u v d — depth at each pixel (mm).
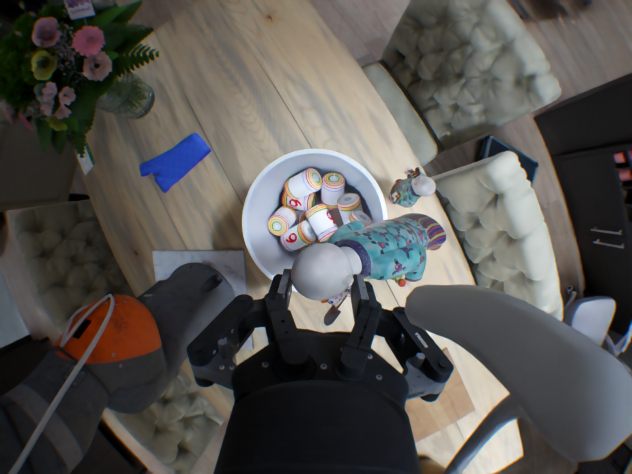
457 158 1420
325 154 438
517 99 554
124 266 776
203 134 718
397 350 153
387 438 64
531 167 1276
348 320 755
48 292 580
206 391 811
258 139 713
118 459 1631
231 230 743
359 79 680
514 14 423
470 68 630
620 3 1045
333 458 55
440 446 799
